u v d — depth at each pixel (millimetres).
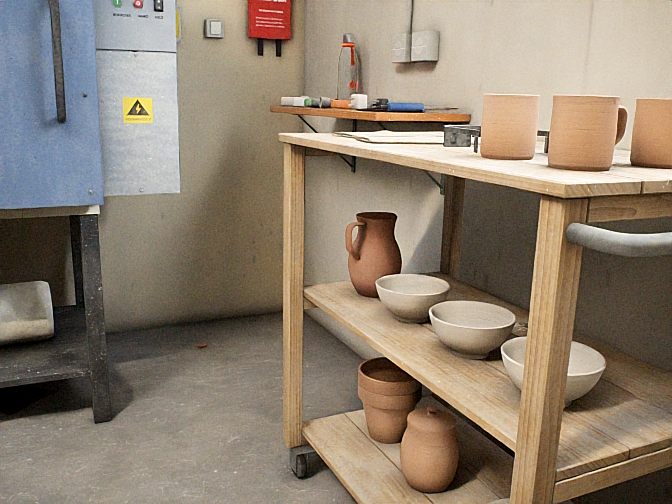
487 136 974
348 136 1408
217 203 2797
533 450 802
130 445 1847
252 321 2898
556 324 762
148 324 2787
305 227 2951
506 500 1298
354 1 2347
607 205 754
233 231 2856
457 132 1146
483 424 961
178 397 2151
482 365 1154
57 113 1557
